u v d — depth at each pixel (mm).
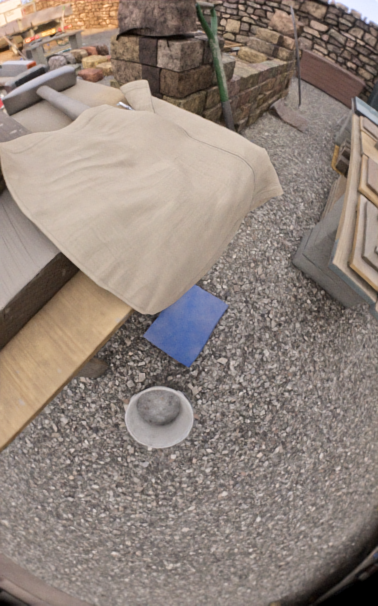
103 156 201
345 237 576
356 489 370
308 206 1191
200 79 763
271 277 975
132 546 341
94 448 619
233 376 779
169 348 804
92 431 654
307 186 1269
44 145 199
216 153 252
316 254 854
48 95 299
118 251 164
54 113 314
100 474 560
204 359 811
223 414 703
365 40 1386
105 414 694
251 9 2246
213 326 844
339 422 628
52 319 168
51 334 162
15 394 134
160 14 482
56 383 144
